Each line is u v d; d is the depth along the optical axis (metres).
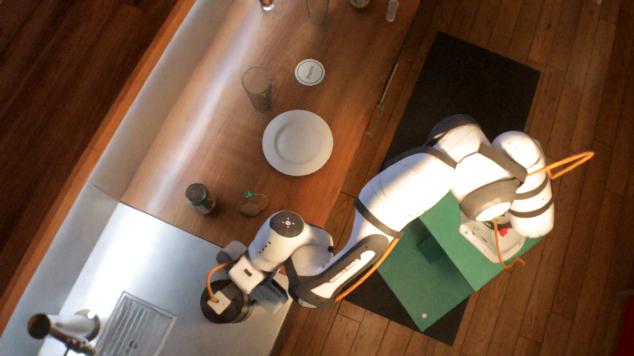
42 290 1.109
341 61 1.474
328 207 1.329
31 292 1.067
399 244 2.088
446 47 2.419
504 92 2.347
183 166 1.359
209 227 1.305
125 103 1.123
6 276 0.974
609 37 2.475
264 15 1.523
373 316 2.006
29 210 1.021
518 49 2.433
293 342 1.968
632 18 2.521
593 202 2.180
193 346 1.207
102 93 1.113
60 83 1.120
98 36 1.163
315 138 1.384
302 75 1.454
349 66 1.469
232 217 1.315
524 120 2.301
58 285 1.171
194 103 1.421
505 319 2.009
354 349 1.963
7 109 1.097
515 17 2.496
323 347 1.963
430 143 0.893
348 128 1.404
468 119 0.882
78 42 1.157
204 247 1.288
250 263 1.016
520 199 0.982
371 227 0.866
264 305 1.104
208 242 1.293
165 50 1.245
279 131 1.384
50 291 1.145
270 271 1.014
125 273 1.261
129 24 1.175
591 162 2.243
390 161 0.911
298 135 1.385
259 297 1.100
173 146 1.377
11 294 0.964
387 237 0.878
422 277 2.044
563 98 2.349
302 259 0.969
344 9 1.536
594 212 2.165
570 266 2.084
